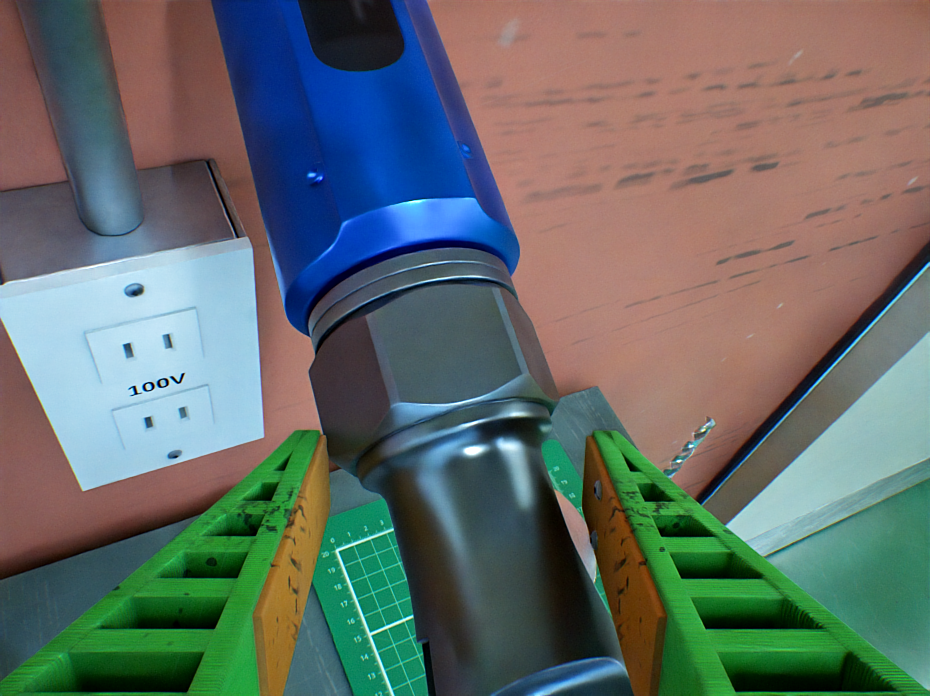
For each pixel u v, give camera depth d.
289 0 0.134
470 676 0.101
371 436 0.113
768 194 0.464
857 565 1.407
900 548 1.444
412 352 0.113
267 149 0.133
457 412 0.111
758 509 0.976
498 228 0.127
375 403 0.113
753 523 1.044
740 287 0.553
